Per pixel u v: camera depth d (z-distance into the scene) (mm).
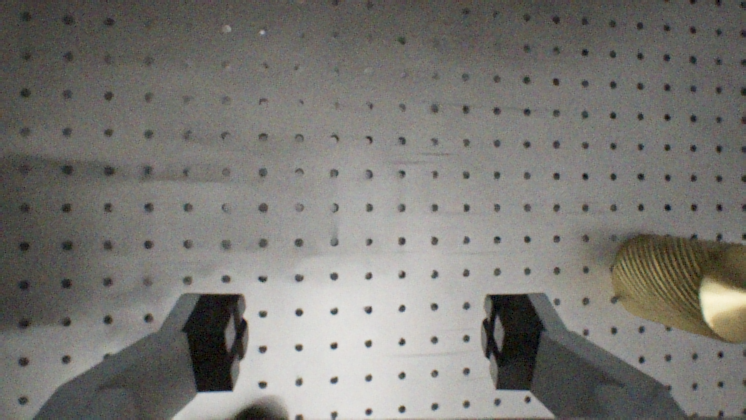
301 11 344
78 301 316
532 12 376
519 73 374
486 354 121
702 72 404
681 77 400
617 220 388
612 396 86
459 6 365
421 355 358
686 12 402
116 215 320
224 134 340
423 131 359
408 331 356
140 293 323
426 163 360
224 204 339
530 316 109
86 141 317
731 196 408
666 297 331
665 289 332
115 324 320
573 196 381
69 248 322
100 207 319
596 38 386
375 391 351
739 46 411
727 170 407
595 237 384
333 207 359
